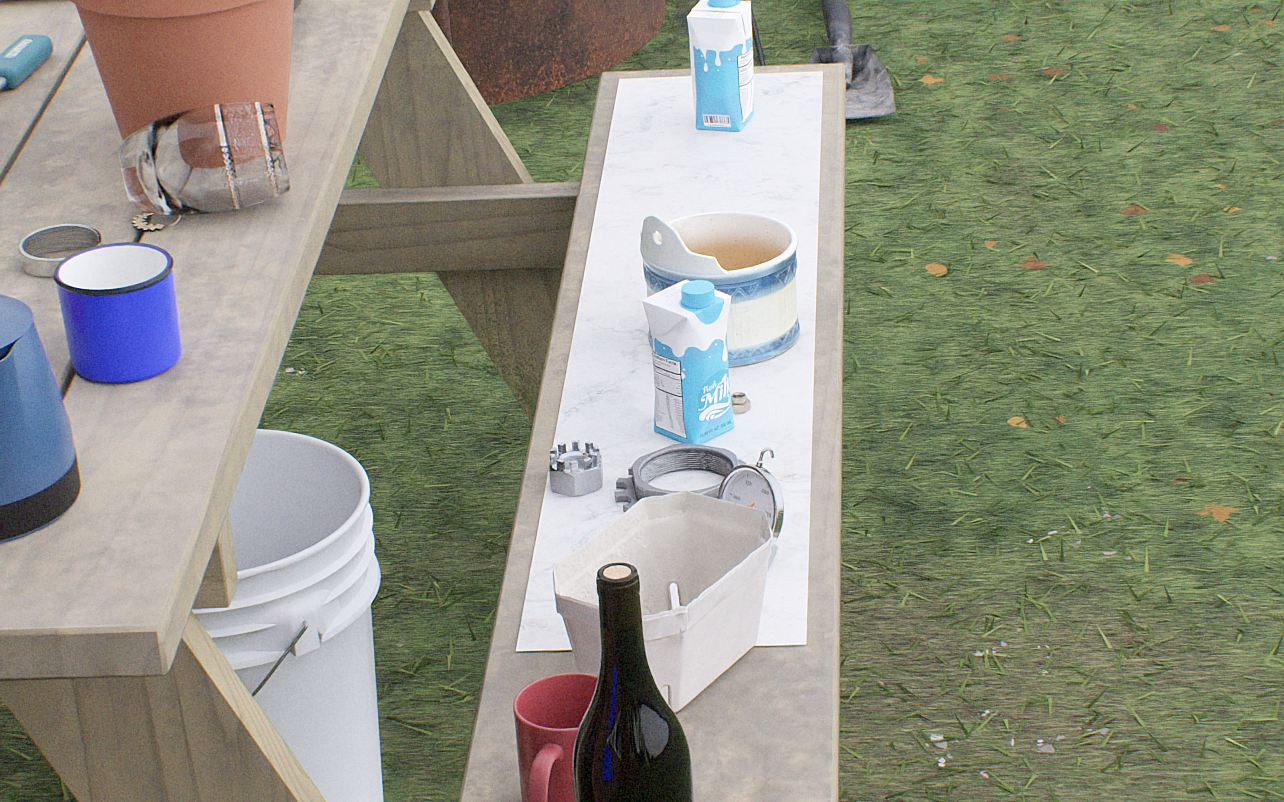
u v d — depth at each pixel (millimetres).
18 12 3245
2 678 2170
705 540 2683
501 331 3768
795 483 2917
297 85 3020
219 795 2445
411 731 3419
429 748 3388
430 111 3650
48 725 2426
